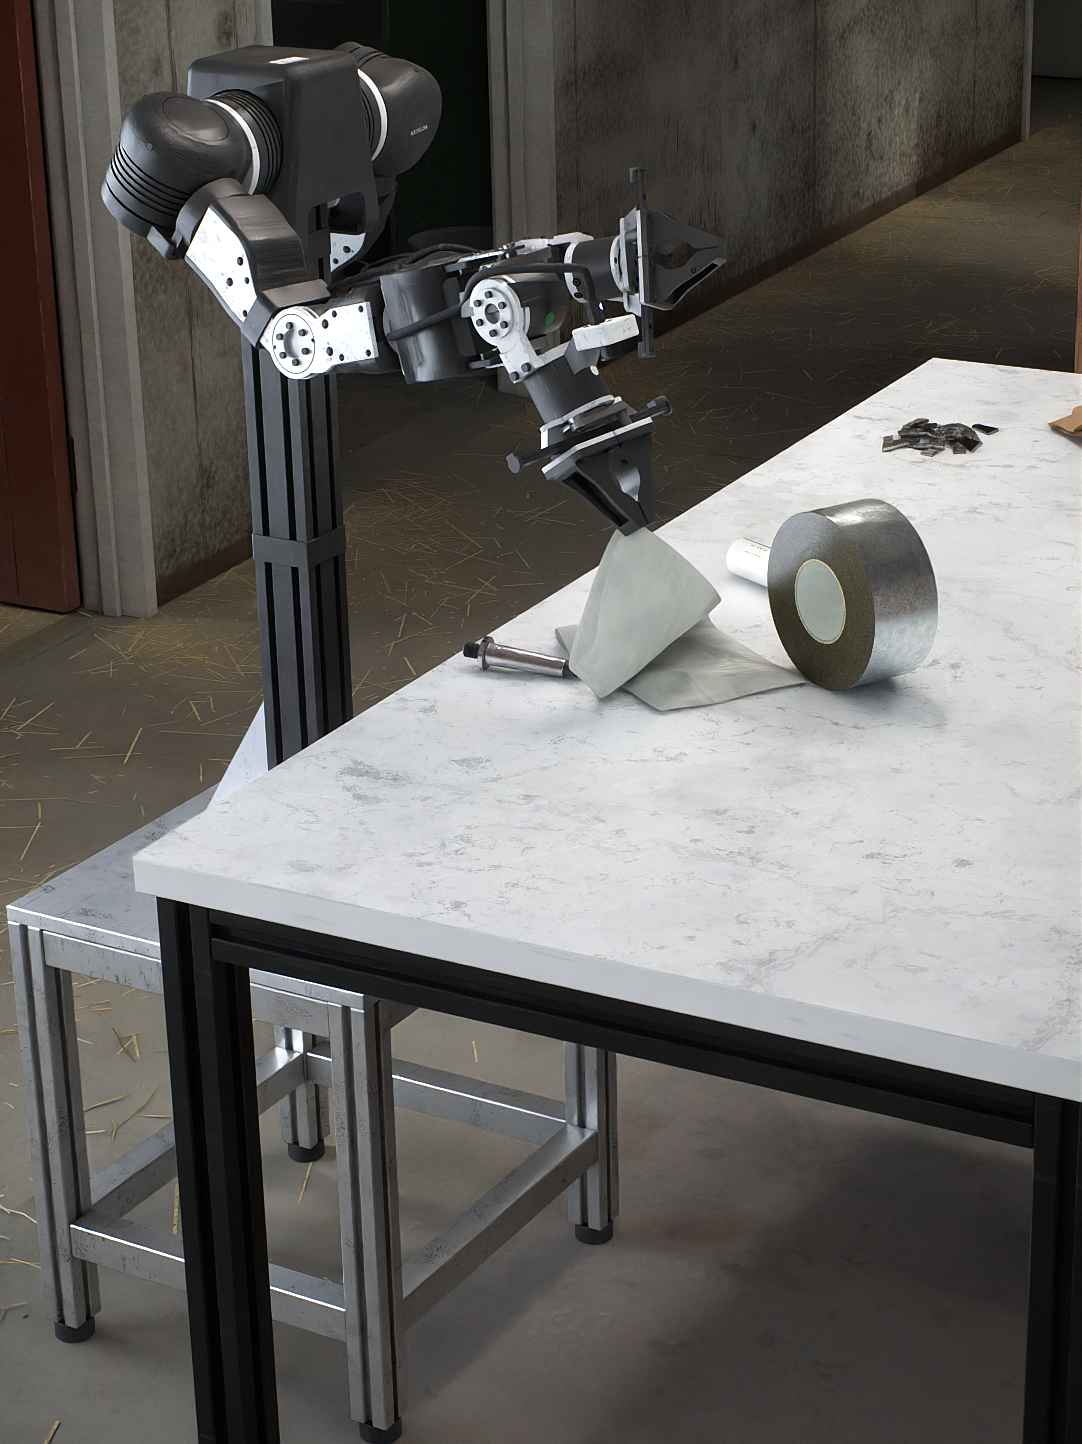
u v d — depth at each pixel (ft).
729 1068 6.478
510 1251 10.551
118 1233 9.846
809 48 23.600
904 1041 6.203
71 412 16.438
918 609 7.741
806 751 7.545
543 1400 9.717
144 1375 9.904
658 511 18.217
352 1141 9.157
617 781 7.399
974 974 6.388
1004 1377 9.769
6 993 12.492
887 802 7.238
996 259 23.960
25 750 14.946
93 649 16.252
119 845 9.970
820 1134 11.248
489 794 7.345
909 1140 11.189
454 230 21.446
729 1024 6.440
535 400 7.810
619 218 21.136
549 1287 10.330
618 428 7.846
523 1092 10.650
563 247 9.506
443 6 21.131
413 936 6.732
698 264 9.208
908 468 9.710
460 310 7.861
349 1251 9.291
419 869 6.951
